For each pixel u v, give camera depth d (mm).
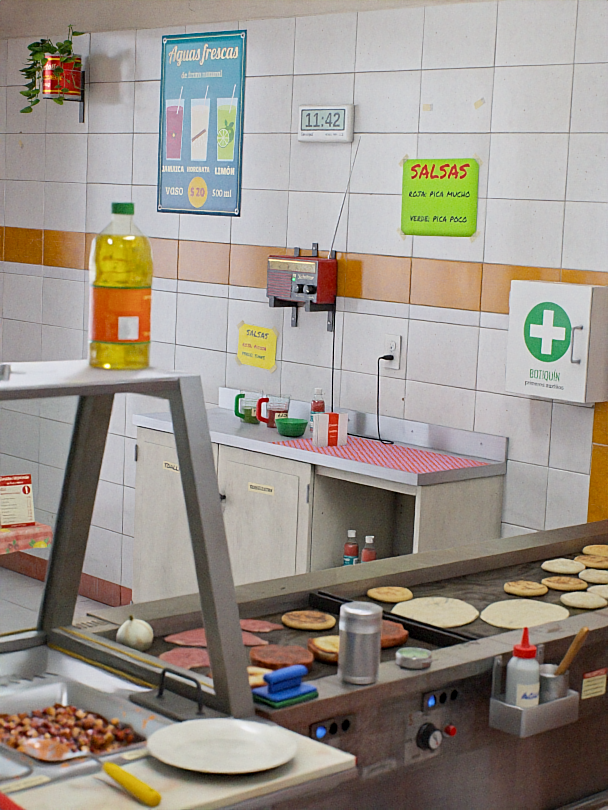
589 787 3201
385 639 2926
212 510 2466
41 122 6751
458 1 5038
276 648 2816
